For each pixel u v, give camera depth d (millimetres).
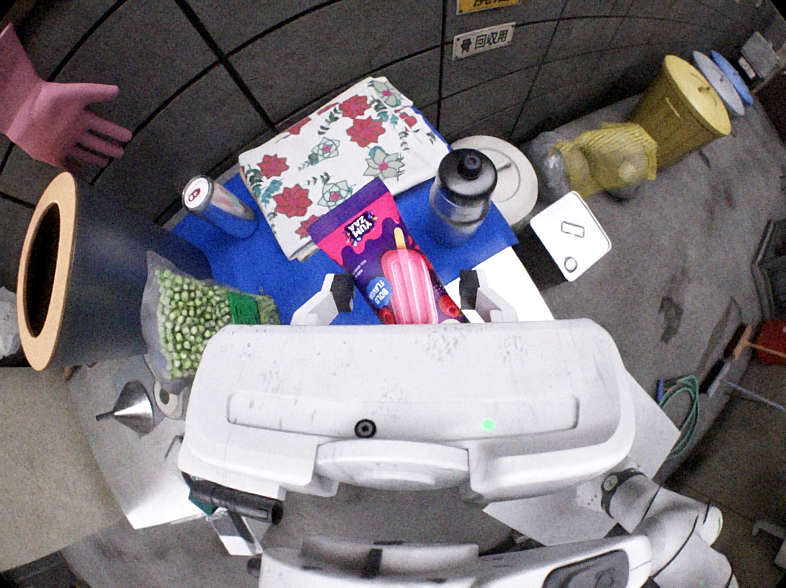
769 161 1087
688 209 1178
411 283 171
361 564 61
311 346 132
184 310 249
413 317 170
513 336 125
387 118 463
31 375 405
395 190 431
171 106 321
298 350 131
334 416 111
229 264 483
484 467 87
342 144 469
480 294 159
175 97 316
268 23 293
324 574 52
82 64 142
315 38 364
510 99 841
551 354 116
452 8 401
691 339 1112
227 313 331
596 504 472
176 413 380
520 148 1286
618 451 76
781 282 804
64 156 194
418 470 91
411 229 463
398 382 116
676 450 1051
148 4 145
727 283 1106
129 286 274
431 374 117
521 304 440
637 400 568
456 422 105
